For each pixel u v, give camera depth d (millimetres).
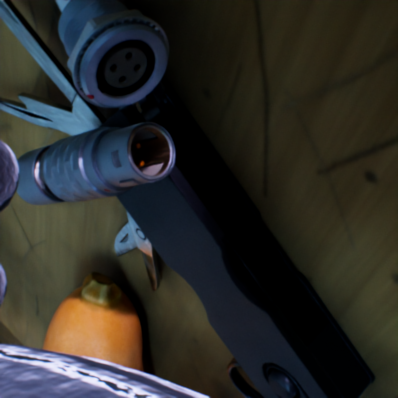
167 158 148
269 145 151
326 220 152
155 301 240
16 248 311
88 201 231
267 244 169
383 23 114
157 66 139
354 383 170
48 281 307
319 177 146
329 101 131
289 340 164
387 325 159
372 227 143
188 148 169
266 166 156
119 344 234
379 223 141
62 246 271
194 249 169
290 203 157
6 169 113
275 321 163
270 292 181
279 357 171
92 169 149
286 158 149
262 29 133
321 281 166
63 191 162
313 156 143
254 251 175
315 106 135
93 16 136
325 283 166
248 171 161
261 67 139
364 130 130
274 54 134
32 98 198
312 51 127
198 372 250
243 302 167
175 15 148
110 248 240
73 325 232
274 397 185
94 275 236
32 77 208
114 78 136
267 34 133
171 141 147
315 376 165
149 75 141
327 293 168
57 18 180
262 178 159
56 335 236
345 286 161
